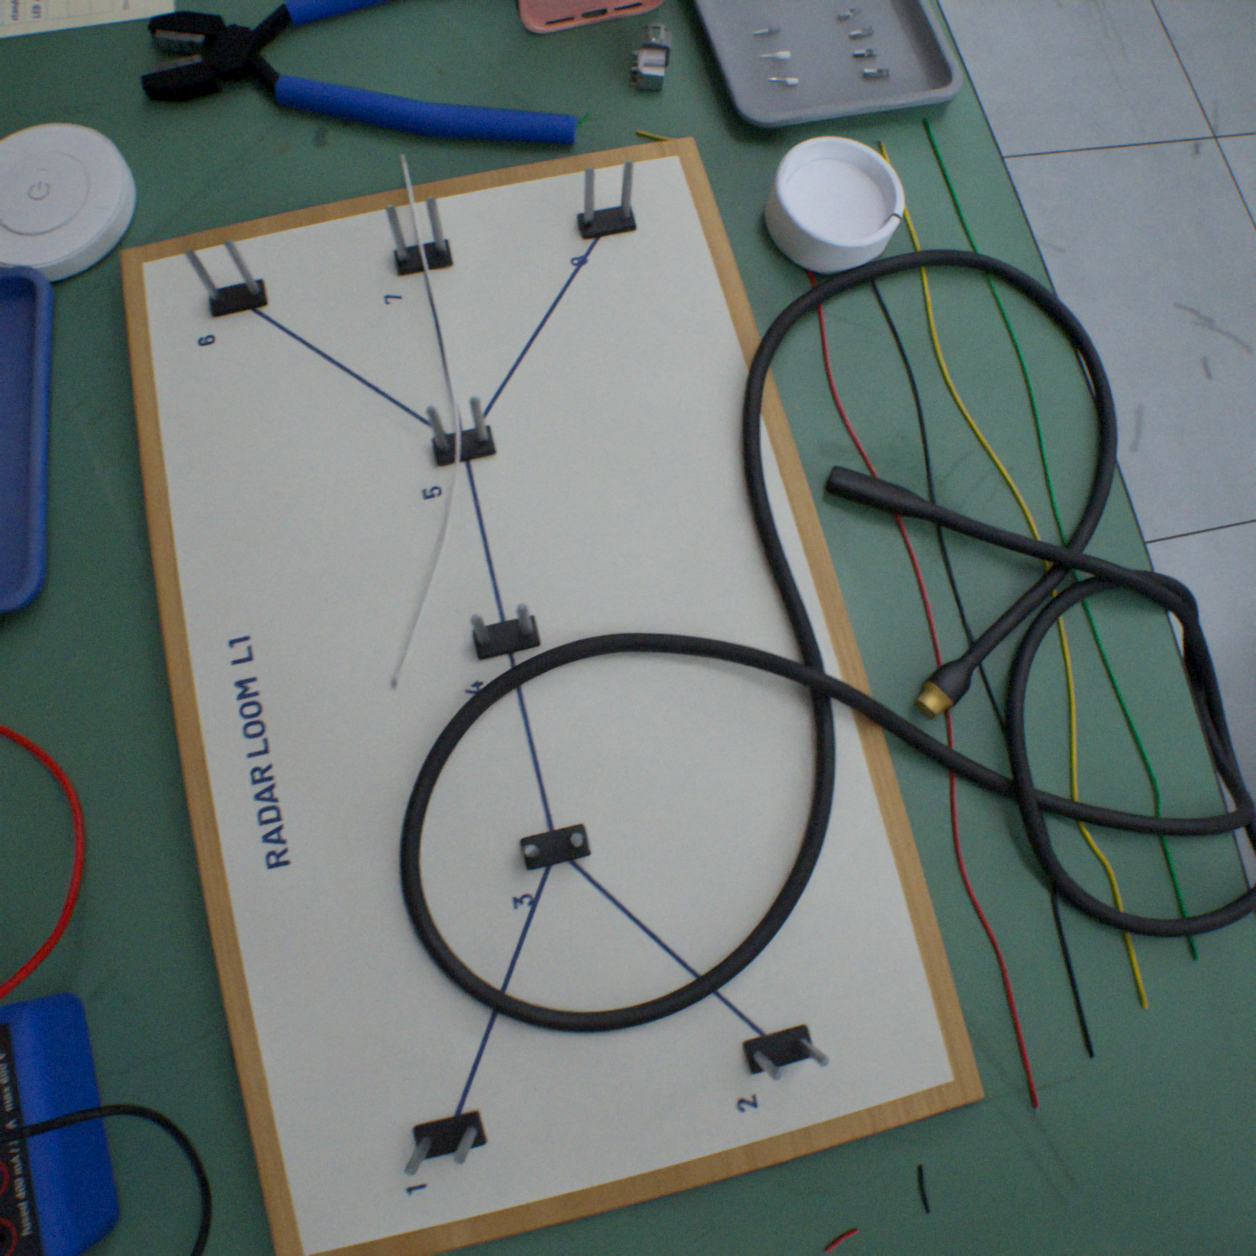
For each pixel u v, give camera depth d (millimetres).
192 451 390
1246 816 384
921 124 461
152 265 409
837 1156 352
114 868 363
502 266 416
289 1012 343
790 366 426
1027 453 423
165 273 408
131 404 407
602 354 409
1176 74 1431
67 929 356
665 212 427
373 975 348
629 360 409
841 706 380
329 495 389
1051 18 1442
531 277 416
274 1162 331
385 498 390
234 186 434
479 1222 330
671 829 366
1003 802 387
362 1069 340
